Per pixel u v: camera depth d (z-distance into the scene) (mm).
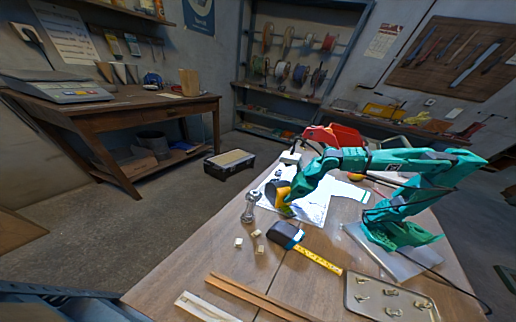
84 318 298
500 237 1721
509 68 1510
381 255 331
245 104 2777
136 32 1156
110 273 927
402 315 261
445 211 1951
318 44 1896
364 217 373
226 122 2673
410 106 1980
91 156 1338
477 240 1628
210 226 339
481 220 1918
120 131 1418
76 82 822
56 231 1066
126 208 1291
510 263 1452
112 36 1050
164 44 1325
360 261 328
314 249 334
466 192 2442
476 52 1516
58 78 774
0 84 831
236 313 231
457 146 1676
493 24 1384
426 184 250
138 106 953
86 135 839
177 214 1320
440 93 1795
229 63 2037
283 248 324
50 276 874
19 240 942
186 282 252
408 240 317
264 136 2787
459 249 1493
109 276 915
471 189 2552
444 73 1681
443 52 1571
